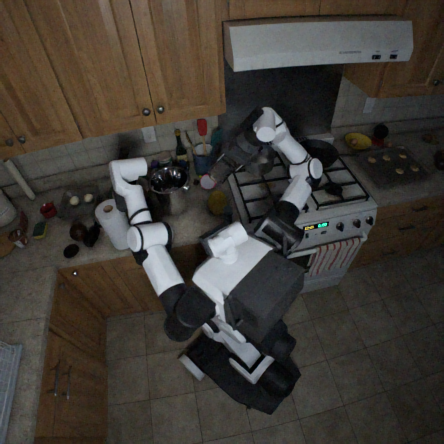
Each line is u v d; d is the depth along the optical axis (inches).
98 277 60.18
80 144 59.06
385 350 69.13
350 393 63.20
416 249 84.33
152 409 63.73
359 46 36.70
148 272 32.21
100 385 60.12
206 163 61.19
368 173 62.70
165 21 34.67
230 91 56.98
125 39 35.31
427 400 59.94
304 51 36.07
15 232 52.57
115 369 70.45
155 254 32.34
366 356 68.70
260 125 35.37
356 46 36.66
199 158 60.12
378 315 75.76
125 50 36.44
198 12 34.60
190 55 38.98
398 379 63.96
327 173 63.92
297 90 59.40
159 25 35.04
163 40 36.67
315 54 36.57
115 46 35.87
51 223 58.04
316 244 59.96
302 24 35.00
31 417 33.73
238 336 42.12
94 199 62.03
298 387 65.40
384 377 64.71
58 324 50.47
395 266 85.73
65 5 30.65
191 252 58.12
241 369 57.73
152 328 77.90
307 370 67.95
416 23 40.04
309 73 56.66
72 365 50.42
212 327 53.94
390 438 55.78
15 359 38.80
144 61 38.23
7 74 34.71
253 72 54.60
